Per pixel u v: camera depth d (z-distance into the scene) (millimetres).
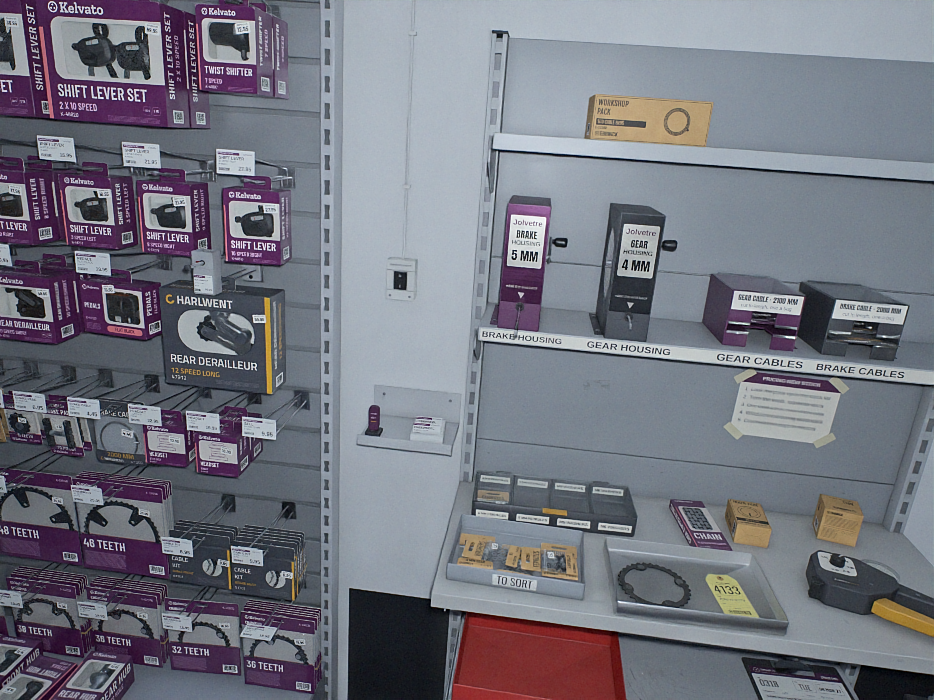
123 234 1277
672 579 1224
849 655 1089
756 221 1312
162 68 1126
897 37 1217
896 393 1384
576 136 1302
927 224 1277
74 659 1678
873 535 1427
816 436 1432
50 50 1138
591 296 1395
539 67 1271
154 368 1525
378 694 1837
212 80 1123
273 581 1489
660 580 1218
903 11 1203
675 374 1426
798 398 1411
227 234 1212
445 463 1593
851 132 1244
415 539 1668
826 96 1230
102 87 1147
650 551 1296
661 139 1151
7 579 1587
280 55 1200
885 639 1113
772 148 1268
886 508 1464
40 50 1175
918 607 1167
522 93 1289
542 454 1520
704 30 1249
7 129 1392
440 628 1744
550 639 1608
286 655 1555
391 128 1369
